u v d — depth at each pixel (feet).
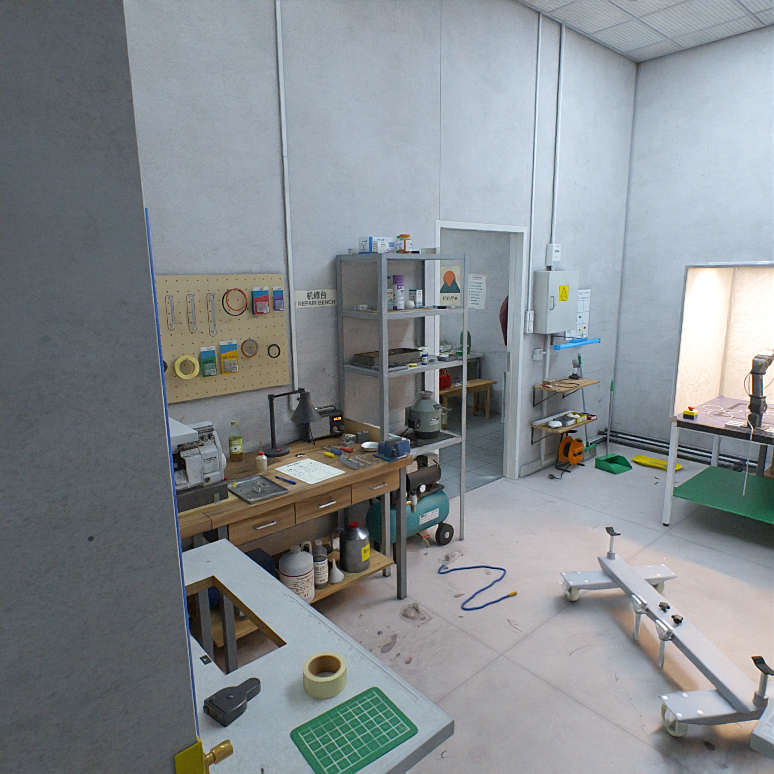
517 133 13.488
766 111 14.526
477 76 12.289
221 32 8.482
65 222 1.925
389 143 10.938
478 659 8.438
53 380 1.972
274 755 3.886
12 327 1.868
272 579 6.110
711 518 13.072
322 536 11.280
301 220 9.884
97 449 2.103
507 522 12.985
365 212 10.797
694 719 6.684
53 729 2.147
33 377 1.930
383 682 4.564
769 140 14.569
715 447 14.262
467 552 11.630
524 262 14.420
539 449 16.265
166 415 2.501
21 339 1.890
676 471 16.101
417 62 11.105
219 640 8.033
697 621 9.283
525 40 13.180
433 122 11.625
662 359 17.449
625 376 18.429
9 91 1.770
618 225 17.406
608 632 9.028
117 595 2.235
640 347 17.913
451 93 11.844
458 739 7.006
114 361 2.097
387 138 10.887
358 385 11.324
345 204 10.459
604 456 16.534
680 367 12.195
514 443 15.432
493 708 7.494
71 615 2.129
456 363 11.176
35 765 2.123
